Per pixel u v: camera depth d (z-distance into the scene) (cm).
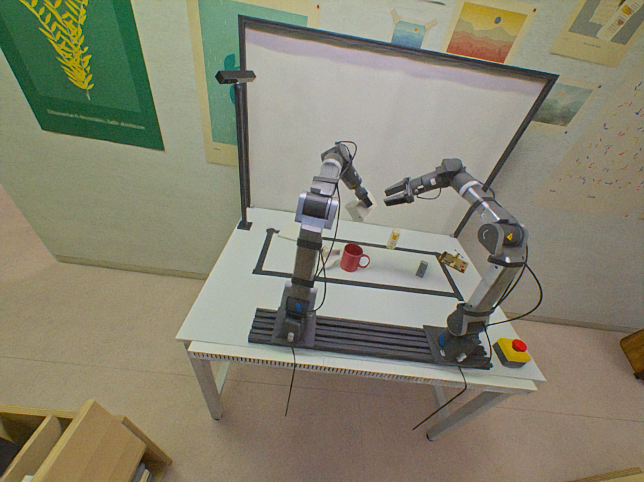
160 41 99.9
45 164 135.3
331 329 79.3
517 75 92.9
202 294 86.0
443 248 129.1
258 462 113.6
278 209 135.2
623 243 153.2
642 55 96.8
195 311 80.6
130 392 127.2
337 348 74.9
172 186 140.6
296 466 114.4
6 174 140.0
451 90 96.9
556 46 95.8
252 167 120.1
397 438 128.5
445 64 91.9
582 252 158.8
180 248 170.3
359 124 106.2
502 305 194.9
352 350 75.2
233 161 129.8
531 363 83.6
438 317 93.2
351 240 122.9
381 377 76.4
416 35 95.5
